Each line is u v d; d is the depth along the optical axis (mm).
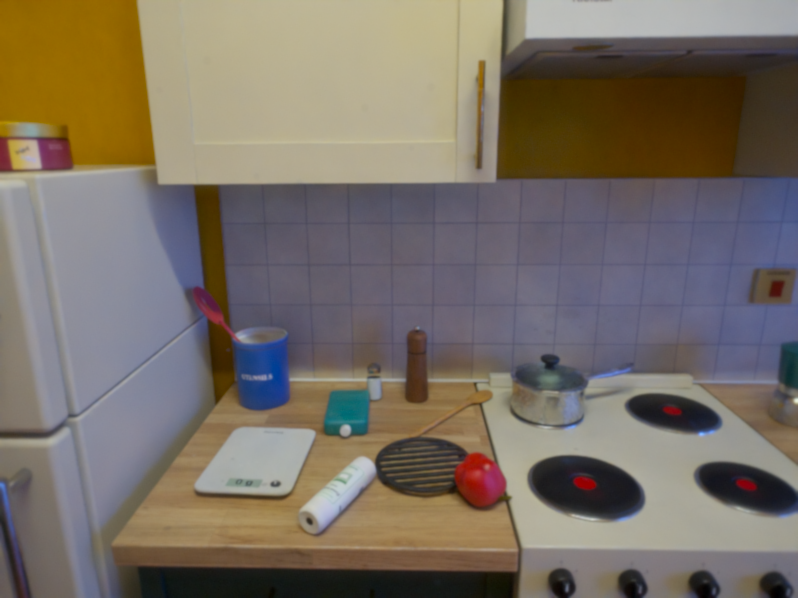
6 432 783
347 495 892
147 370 1034
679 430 1139
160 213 1087
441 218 1297
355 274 1338
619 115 1235
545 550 818
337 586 897
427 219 1298
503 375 1358
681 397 1282
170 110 951
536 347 1374
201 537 844
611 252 1306
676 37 773
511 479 983
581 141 1252
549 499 914
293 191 1290
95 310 863
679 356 1369
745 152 1209
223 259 1347
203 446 1103
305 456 1033
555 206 1282
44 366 743
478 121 901
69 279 797
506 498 924
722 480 962
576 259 1313
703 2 760
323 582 895
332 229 1311
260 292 1357
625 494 925
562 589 802
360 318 1367
